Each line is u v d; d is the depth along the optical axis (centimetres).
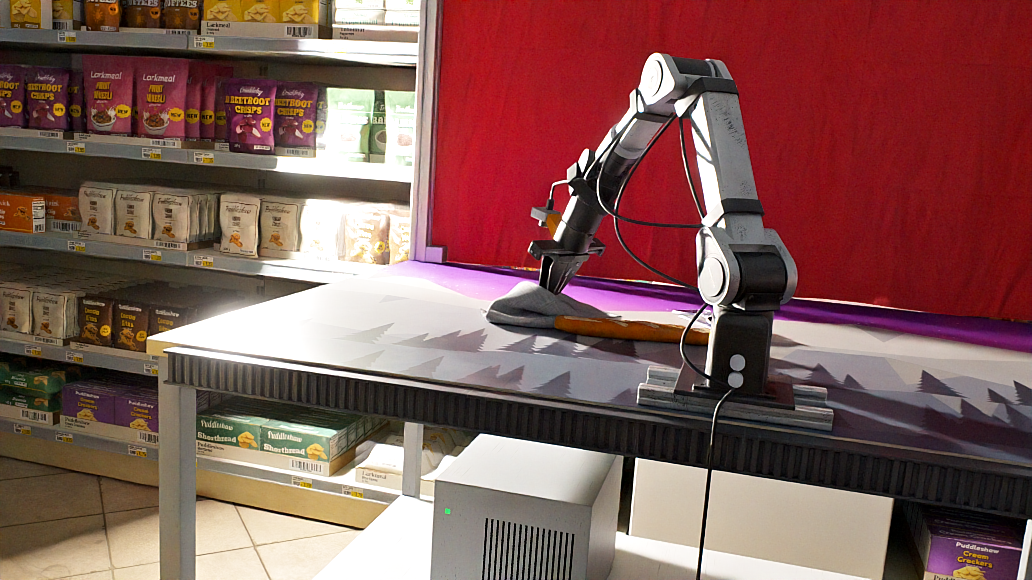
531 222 195.1
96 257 298.9
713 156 99.2
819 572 180.0
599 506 149.3
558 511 142.6
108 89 247.7
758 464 90.8
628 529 217.6
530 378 105.1
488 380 103.0
